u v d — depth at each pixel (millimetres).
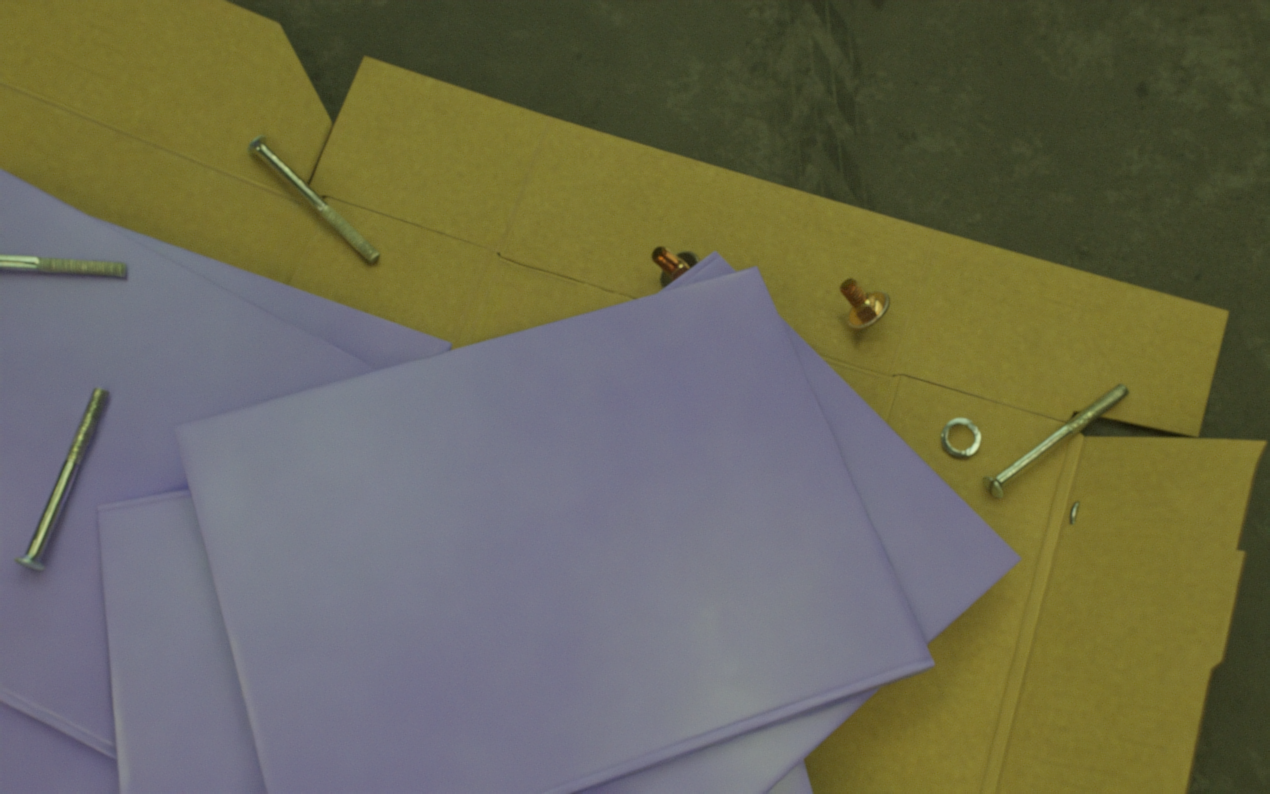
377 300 577
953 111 606
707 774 478
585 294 578
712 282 543
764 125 604
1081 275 577
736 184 592
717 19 620
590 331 530
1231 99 606
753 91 609
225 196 582
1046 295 575
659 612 489
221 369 535
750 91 609
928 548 517
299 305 557
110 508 505
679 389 524
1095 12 619
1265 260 584
